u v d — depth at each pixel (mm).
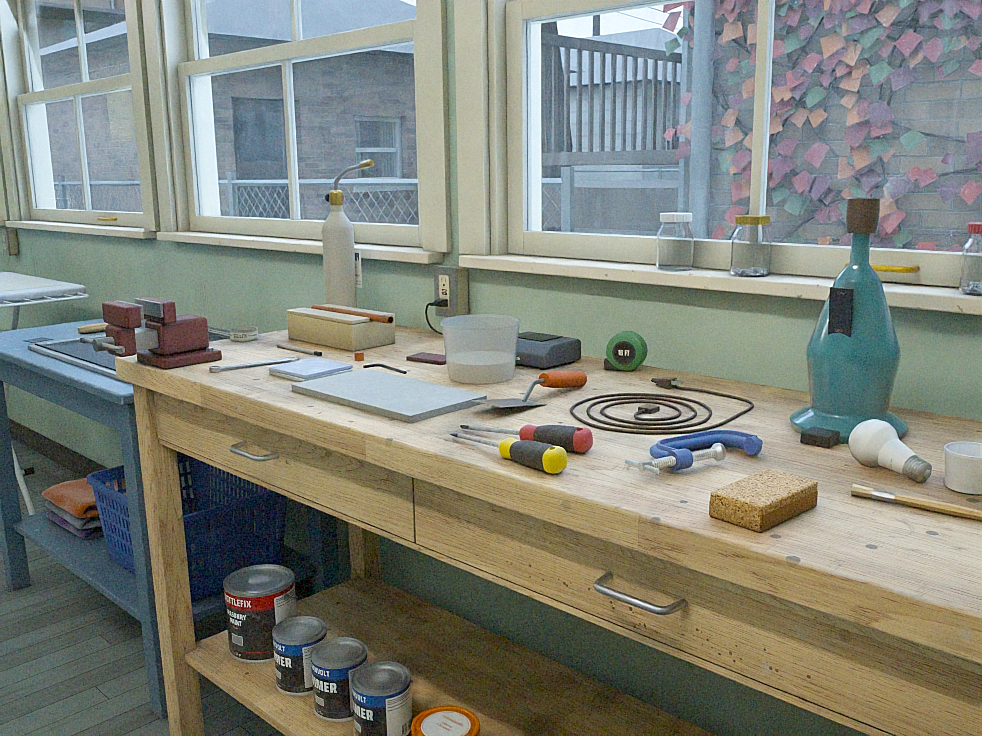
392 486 1308
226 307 2783
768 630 913
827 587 818
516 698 1758
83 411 2184
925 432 1226
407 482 1282
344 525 2533
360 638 1993
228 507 2229
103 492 2396
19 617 2621
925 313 1360
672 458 1066
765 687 929
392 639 1988
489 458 1145
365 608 2130
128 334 1654
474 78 1891
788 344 1523
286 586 1901
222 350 1863
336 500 1413
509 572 1166
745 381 1591
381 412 1350
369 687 1599
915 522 919
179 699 1942
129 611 2218
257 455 1559
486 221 1945
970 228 1273
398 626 2044
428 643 1969
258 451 1554
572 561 1086
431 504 1253
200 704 1983
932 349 1361
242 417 1496
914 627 768
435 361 1698
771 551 857
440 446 1198
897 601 775
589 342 1819
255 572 1971
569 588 1097
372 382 1511
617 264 1743
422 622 2061
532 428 1193
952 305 1284
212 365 1720
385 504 1327
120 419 1992
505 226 1961
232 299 2750
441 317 2111
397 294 2208
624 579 1034
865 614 797
